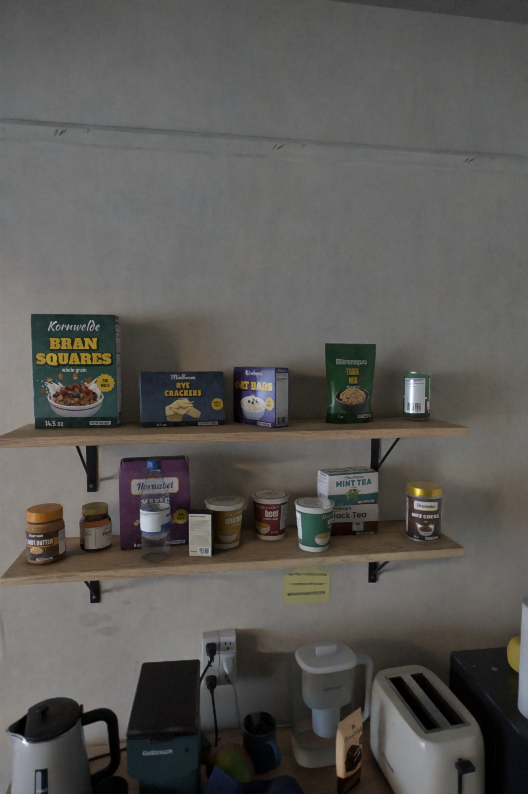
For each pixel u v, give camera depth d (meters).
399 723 1.038
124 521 1.107
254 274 1.215
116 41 1.125
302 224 1.223
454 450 1.336
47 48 1.104
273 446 1.257
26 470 1.168
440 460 1.332
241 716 1.301
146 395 1.088
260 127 1.189
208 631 1.261
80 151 1.131
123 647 1.237
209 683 1.210
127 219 1.159
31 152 1.115
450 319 1.304
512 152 1.294
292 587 1.293
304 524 1.100
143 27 1.131
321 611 1.313
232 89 1.172
